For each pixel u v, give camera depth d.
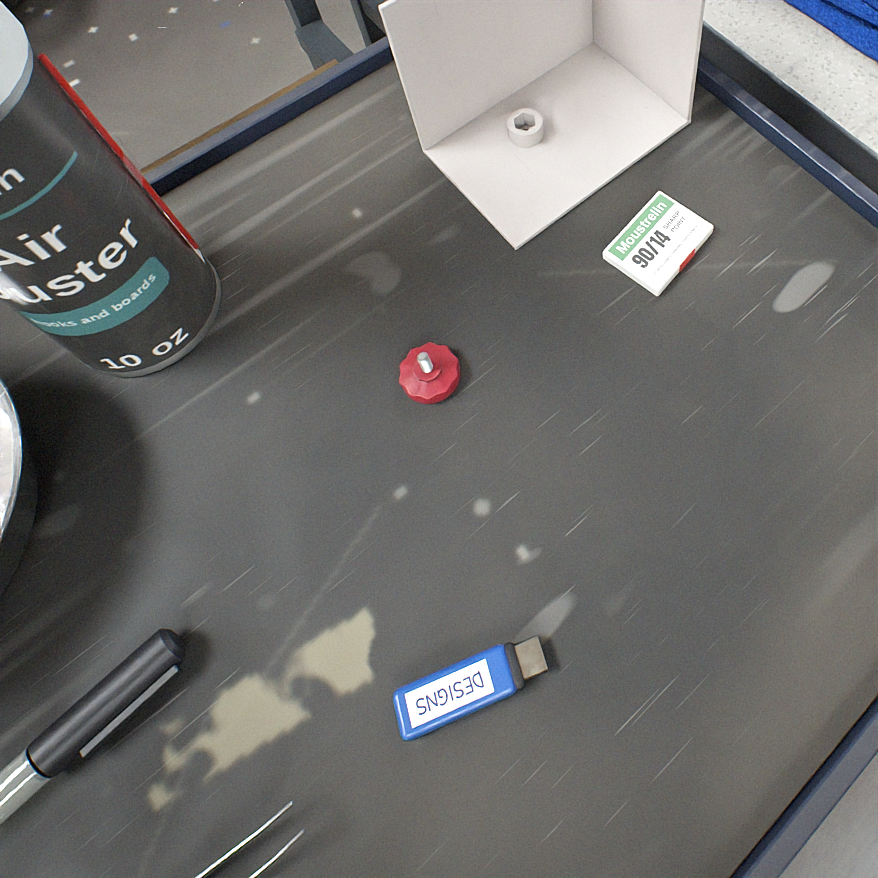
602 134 0.441
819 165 0.424
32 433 0.355
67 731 0.285
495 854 0.280
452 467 0.349
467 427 0.358
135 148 1.548
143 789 0.288
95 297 0.318
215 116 1.591
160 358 0.365
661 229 0.404
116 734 0.297
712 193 0.425
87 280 0.309
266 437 0.355
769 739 0.298
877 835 0.310
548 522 0.337
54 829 0.282
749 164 0.435
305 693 0.304
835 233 0.412
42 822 0.283
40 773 0.281
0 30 0.249
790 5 0.541
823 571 0.328
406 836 0.282
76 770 0.291
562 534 0.335
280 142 0.440
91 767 0.292
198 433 0.356
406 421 0.359
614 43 0.458
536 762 0.294
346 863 0.278
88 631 0.315
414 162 0.434
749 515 0.339
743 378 0.371
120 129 1.572
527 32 0.429
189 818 0.284
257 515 0.338
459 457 0.351
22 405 0.362
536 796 0.288
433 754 0.295
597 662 0.311
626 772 0.292
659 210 0.410
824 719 0.301
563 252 0.405
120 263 0.317
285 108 0.442
